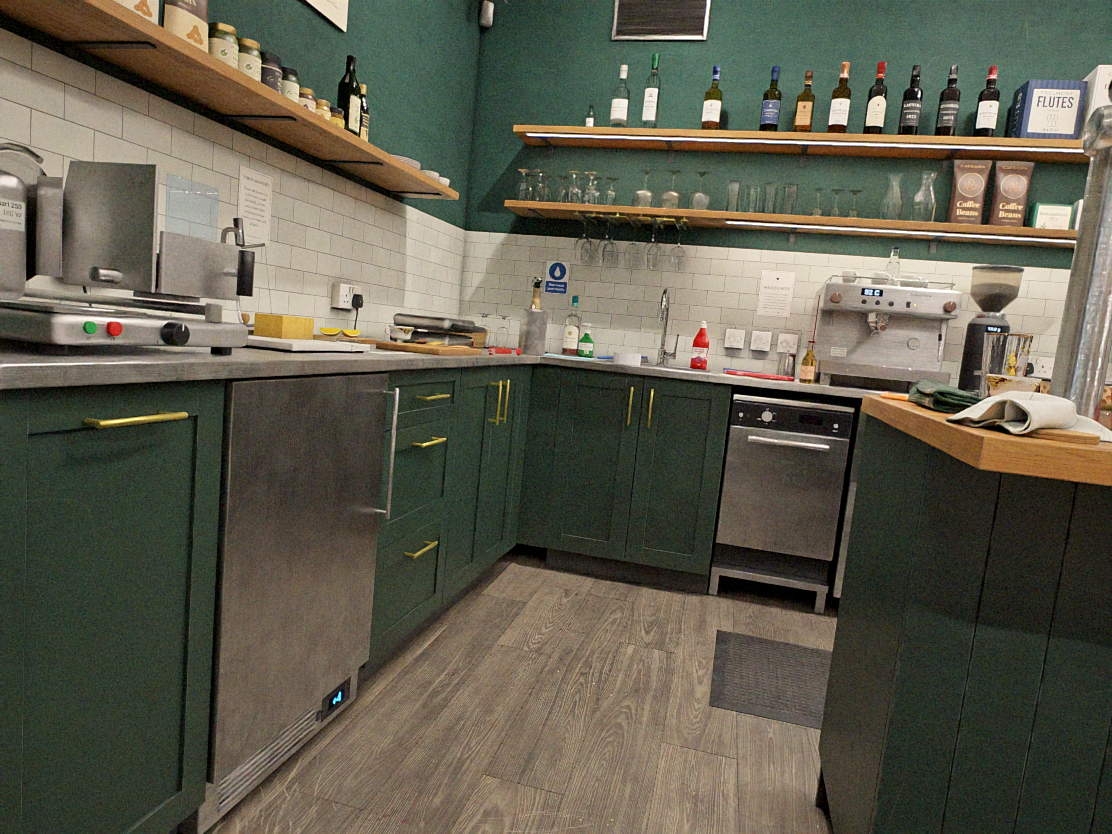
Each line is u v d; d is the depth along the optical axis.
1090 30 3.013
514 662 2.254
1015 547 1.052
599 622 2.639
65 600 1.008
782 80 3.325
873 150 3.159
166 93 1.827
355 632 1.800
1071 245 3.023
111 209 1.172
